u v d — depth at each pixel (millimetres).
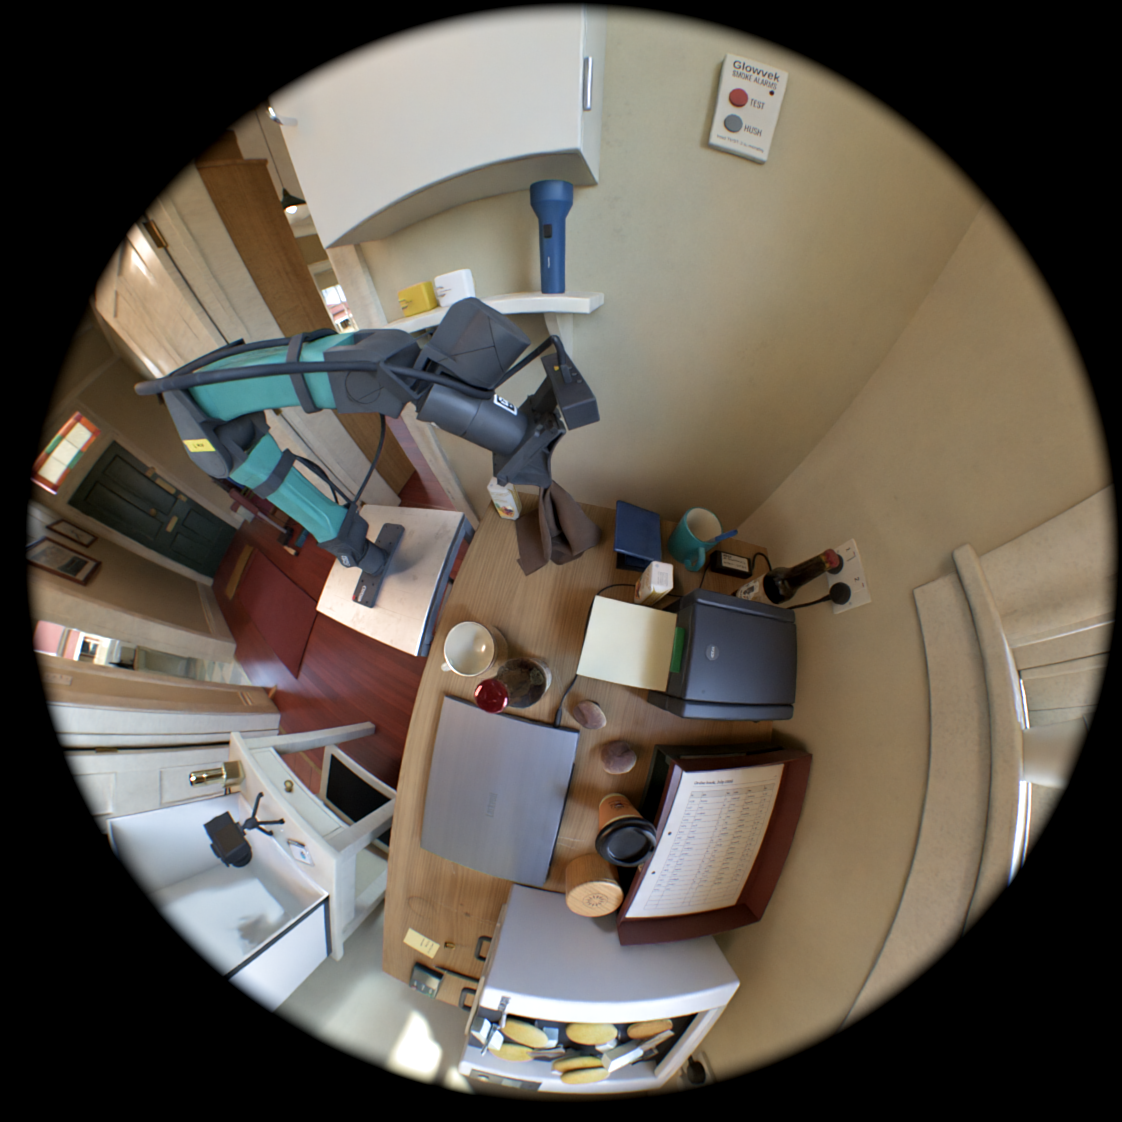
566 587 420
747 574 407
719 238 109
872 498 192
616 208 108
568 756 275
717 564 415
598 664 293
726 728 300
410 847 170
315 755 612
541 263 162
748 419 351
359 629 348
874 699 128
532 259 190
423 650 363
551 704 330
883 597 161
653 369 334
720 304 195
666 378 342
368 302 207
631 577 431
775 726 295
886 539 166
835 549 267
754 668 231
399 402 134
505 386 424
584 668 291
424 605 380
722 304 194
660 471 552
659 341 284
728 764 199
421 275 195
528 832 208
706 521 408
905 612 120
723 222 87
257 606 960
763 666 231
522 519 473
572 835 220
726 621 261
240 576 1058
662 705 267
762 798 179
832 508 285
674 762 223
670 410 399
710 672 233
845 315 104
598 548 457
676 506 651
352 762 491
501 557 444
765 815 161
